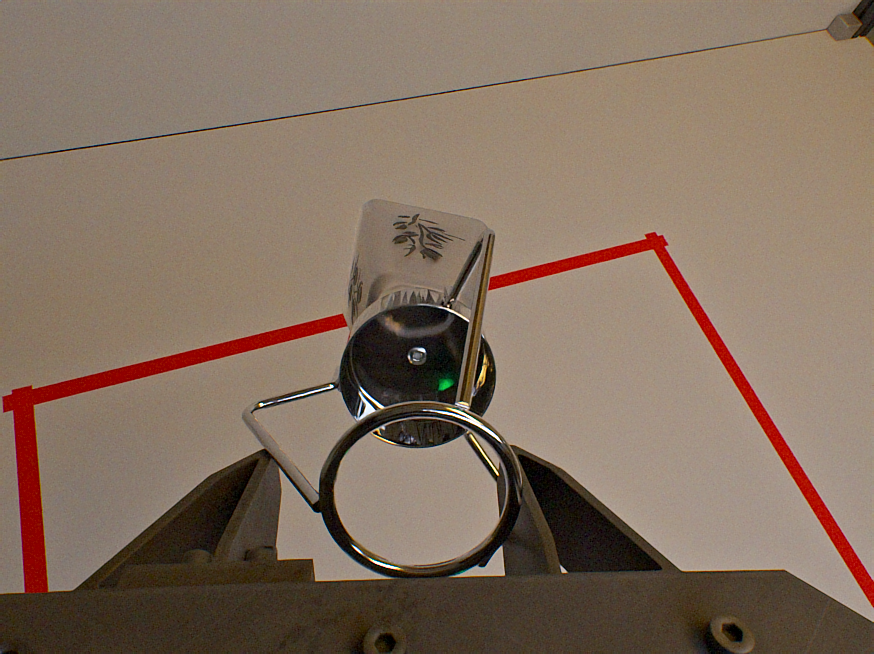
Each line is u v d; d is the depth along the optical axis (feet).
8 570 1.699
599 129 2.793
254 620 0.233
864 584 1.993
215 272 2.200
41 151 2.325
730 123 2.925
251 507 0.389
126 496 1.821
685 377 2.257
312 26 2.264
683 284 2.450
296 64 2.378
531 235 2.465
